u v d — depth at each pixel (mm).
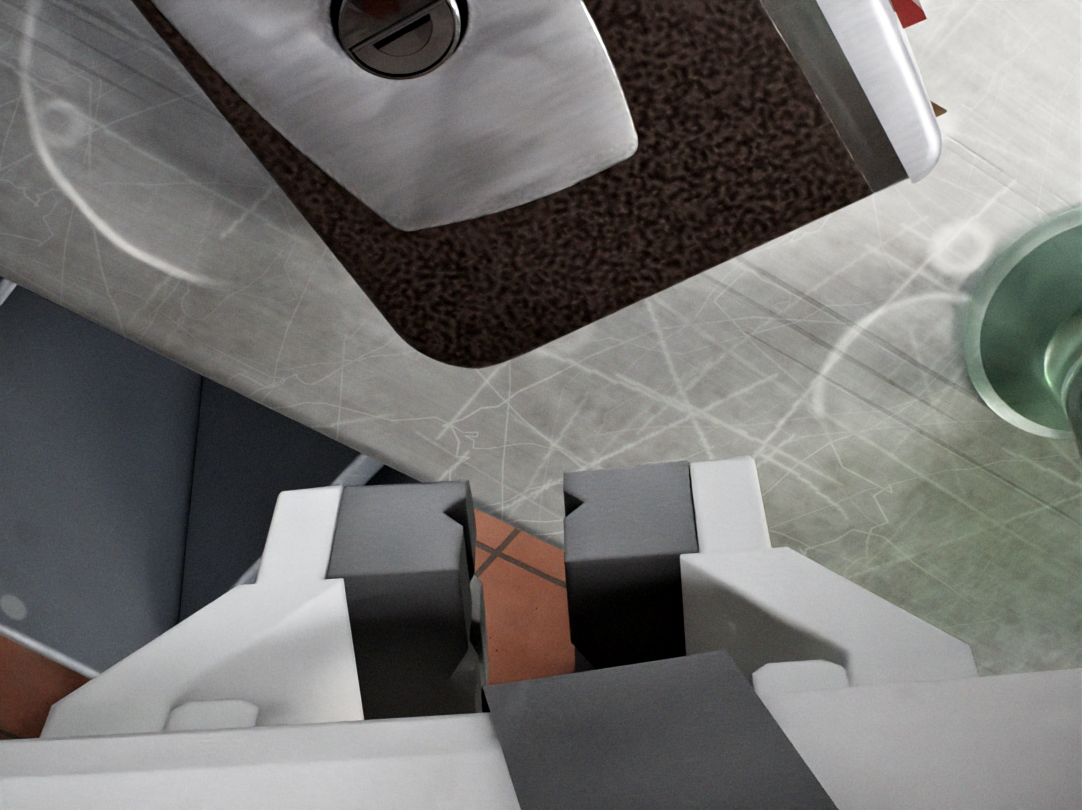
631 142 343
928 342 446
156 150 404
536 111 339
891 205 423
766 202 353
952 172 418
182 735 114
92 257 419
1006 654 509
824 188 351
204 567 945
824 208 354
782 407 455
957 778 103
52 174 406
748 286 434
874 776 104
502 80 335
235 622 141
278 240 419
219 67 332
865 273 433
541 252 359
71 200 410
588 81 336
